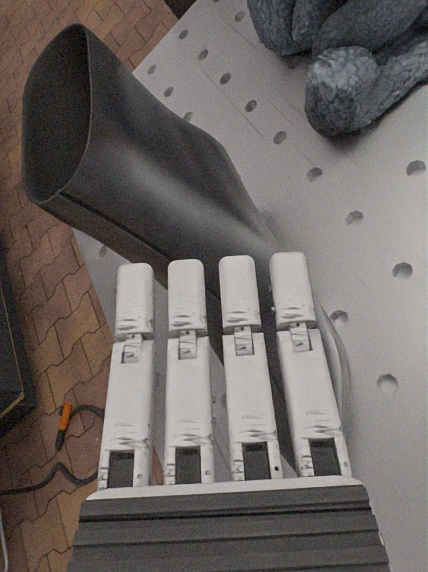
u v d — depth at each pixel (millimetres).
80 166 166
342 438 129
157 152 204
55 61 237
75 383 1473
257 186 362
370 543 98
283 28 350
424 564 231
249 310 157
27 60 2388
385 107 305
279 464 126
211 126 411
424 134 294
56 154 229
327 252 311
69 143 243
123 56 1853
